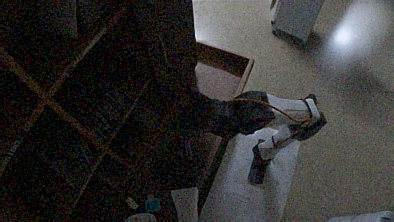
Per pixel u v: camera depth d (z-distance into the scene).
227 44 2.330
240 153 0.937
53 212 0.503
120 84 0.729
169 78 0.842
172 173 0.513
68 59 0.399
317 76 2.078
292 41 2.344
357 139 1.700
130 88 0.718
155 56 0.679
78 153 0.511
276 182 0.861
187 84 1.132
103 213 0.769
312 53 2.245
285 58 2.209
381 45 2.336
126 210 0.814
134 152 0.907
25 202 0.486
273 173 0.883
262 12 2.630
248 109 0.429
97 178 0.846
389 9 2.822
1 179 0.488
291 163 0.900
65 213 0.504
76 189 0.542
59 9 0.404
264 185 0.858
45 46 0.429
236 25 2.496
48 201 0.518
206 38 2.389
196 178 0.517
